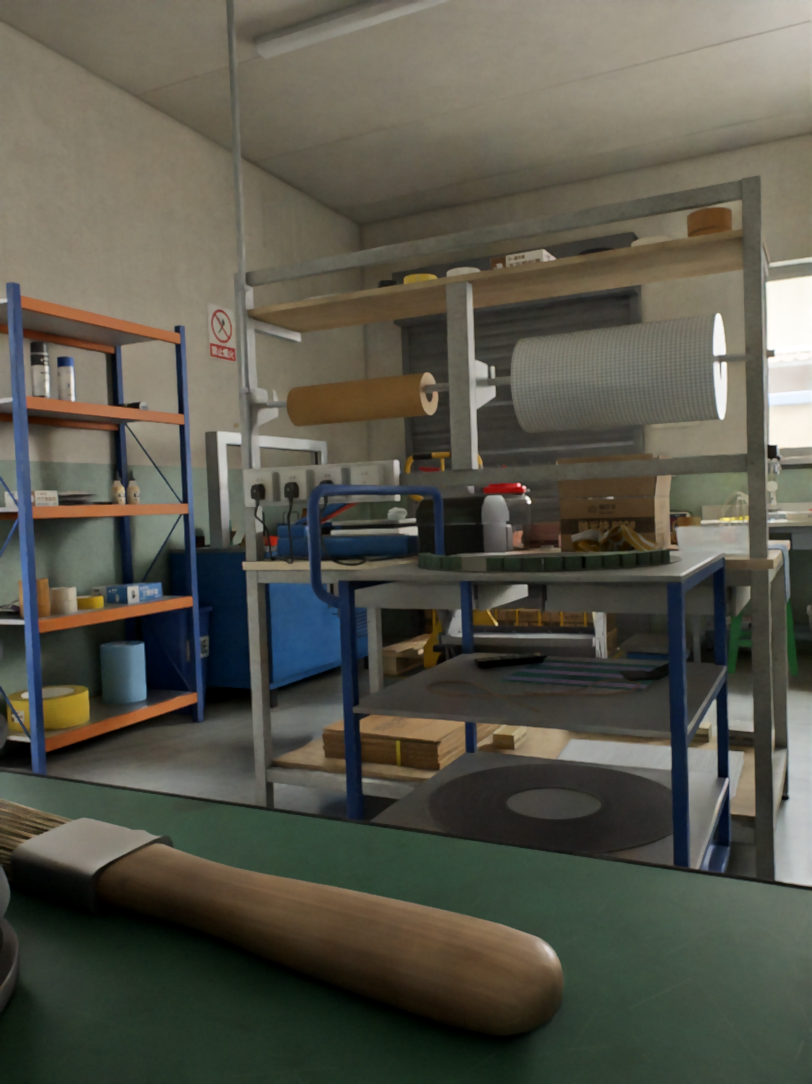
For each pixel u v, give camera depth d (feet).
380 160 16.779
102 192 13.234
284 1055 0.499
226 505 13.877
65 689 11.627
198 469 15.150
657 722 4.891
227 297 15.952
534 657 6.771
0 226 11.591
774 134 16.236
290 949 0.574
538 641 11.710
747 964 0.578
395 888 0.713
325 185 17.966
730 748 8.543
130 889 0.666
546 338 7.387
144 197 14.048
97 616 11.202
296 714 13.246
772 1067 0.473
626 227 17.833
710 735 8.860
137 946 0.633
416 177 17.711
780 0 11.834
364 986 0.540
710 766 7.801
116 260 13.474
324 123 15.087
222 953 0.618
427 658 15.642
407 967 0.526
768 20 12.323
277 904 0.606
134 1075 0.486
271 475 8.125
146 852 0.707
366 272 20.520
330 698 14.286
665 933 0.623
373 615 10.735
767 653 6.496
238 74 13.296
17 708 10.876
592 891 0.695
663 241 7.053
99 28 11.911
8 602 11.618
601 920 0.646
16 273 11.809
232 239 16.112
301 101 14.246
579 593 8.099
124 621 13.515
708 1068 0.475
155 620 13.472
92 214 13.047
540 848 0.791
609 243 17.350
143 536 13.915
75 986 0.581
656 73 13.741
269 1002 0.554
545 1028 0.516
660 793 6.188
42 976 0.596
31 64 12.082
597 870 0.734
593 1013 0.529
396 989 0.526
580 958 0.594
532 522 18.867
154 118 14.284
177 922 0.647
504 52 12.933
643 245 6.737
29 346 11.983
